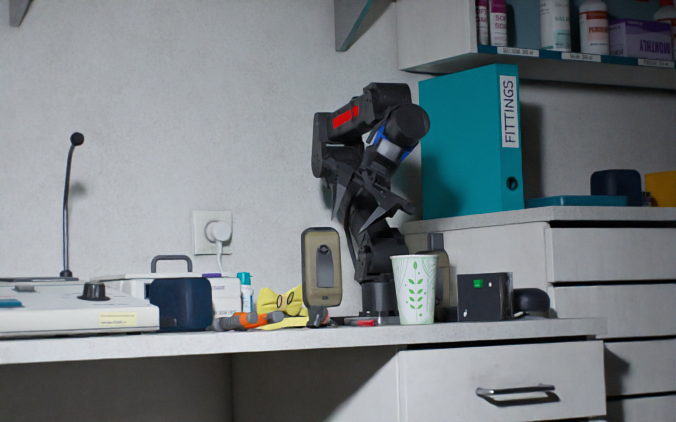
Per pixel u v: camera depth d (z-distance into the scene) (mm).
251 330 2504
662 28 3416
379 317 2619
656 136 3597
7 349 2061
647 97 3589
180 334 2290
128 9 2862
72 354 2112
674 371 2952
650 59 3267
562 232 2818
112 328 2332
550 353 2599
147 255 2850
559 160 3426
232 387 2874
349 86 3126
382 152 2499
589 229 2856
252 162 2988
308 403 2659
